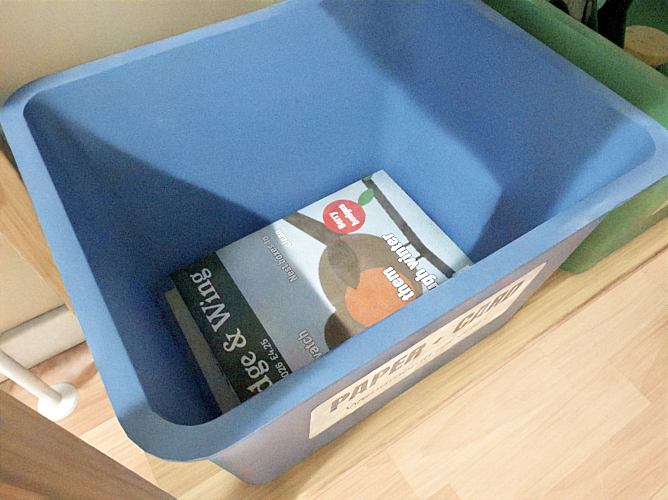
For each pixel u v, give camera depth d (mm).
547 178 405
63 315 545
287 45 410
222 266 508
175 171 435
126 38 380
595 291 543
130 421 208
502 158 438
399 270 511
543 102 379
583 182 378
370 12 434
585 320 637
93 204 399
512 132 417
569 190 392
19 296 509
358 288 498
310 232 536
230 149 452
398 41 474
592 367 601
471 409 568
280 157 496
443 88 466
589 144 360
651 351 615
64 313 546
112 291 278
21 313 528
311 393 217
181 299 507
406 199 567
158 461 431
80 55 371
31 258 408
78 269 249
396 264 516
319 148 519
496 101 418
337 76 464
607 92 343
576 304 533
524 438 551
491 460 537
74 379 574
